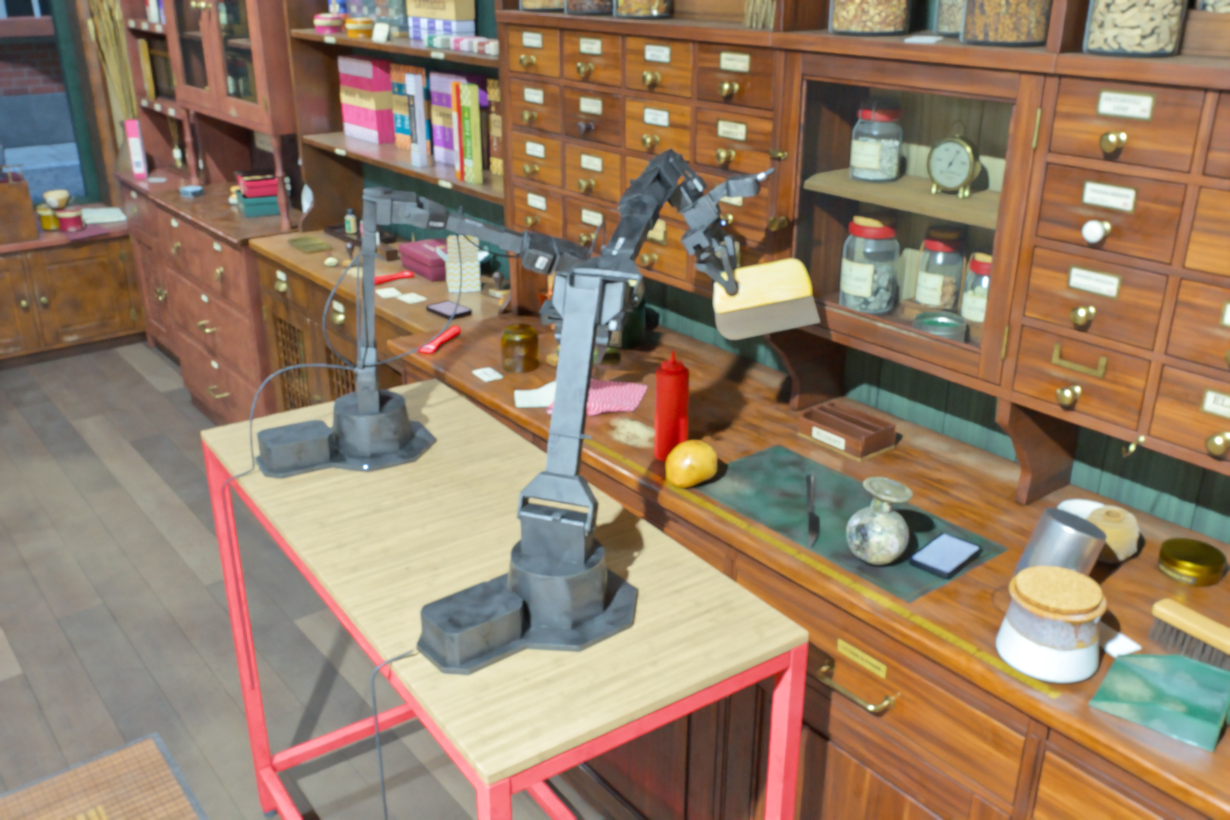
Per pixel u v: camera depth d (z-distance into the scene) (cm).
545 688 130.2
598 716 125.5
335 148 321.2
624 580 150.7
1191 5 145.9
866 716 153.0
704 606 146.4
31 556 331.1
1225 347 131.6
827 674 157.3
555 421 140.4
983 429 188.2
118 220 496.9
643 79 198.0
